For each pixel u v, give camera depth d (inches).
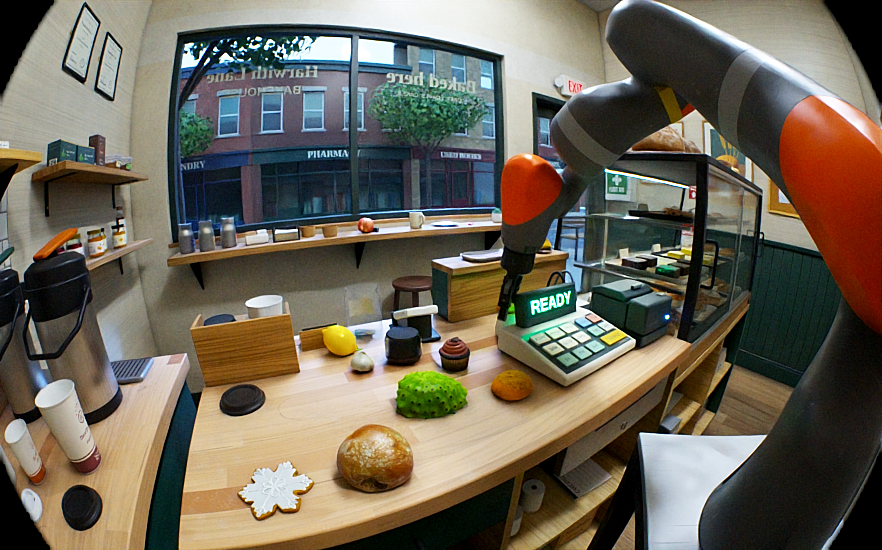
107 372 16.14
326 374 25.20
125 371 20.69
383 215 84.37
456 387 21.35
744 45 7.64
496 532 20.51
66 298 12.51
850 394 4.19
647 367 24.15
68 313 12.67
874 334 3.88
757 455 8.26
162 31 44.10
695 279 26.59
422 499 13.73
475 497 16.40
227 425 17.74
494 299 37.69
